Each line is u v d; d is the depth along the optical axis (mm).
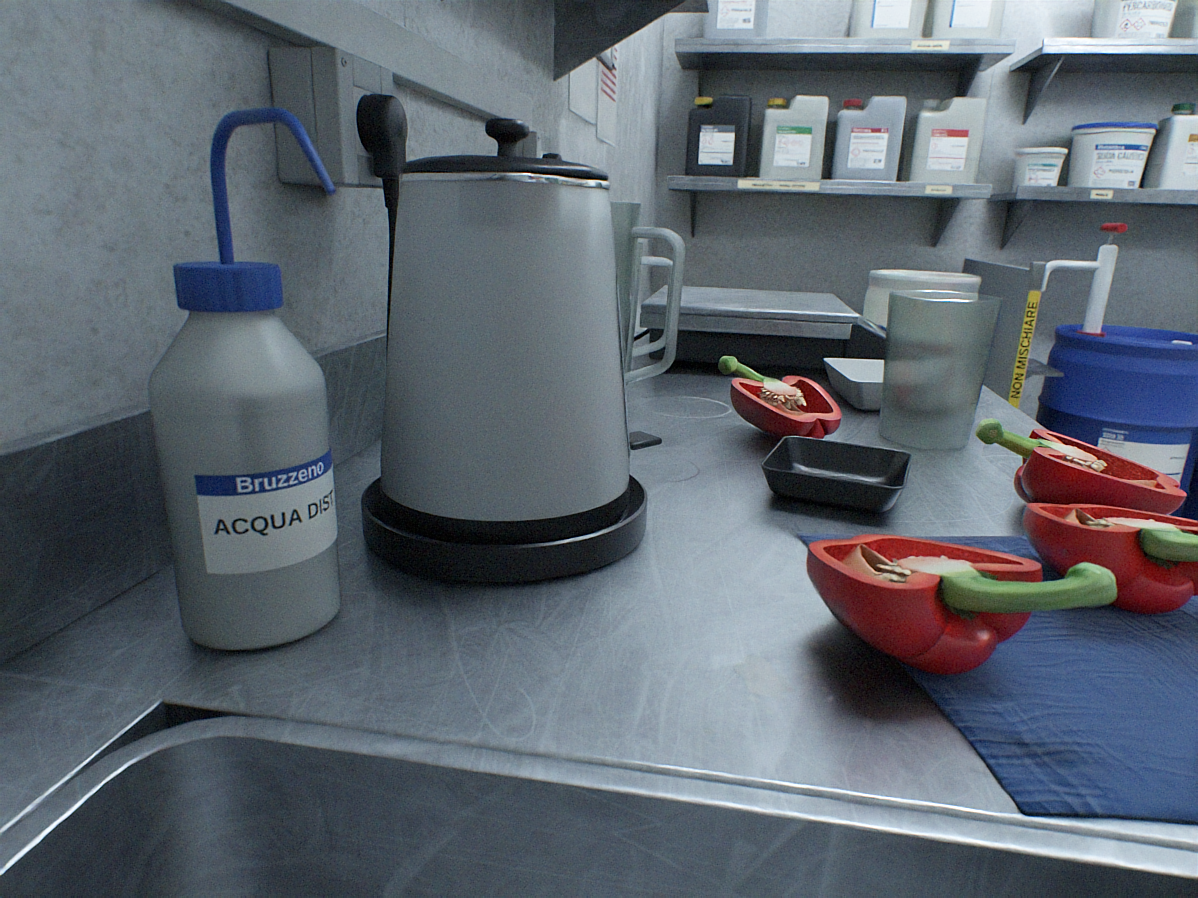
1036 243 2519
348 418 617
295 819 306
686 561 458
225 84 469
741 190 2354
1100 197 2197
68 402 377
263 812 307
